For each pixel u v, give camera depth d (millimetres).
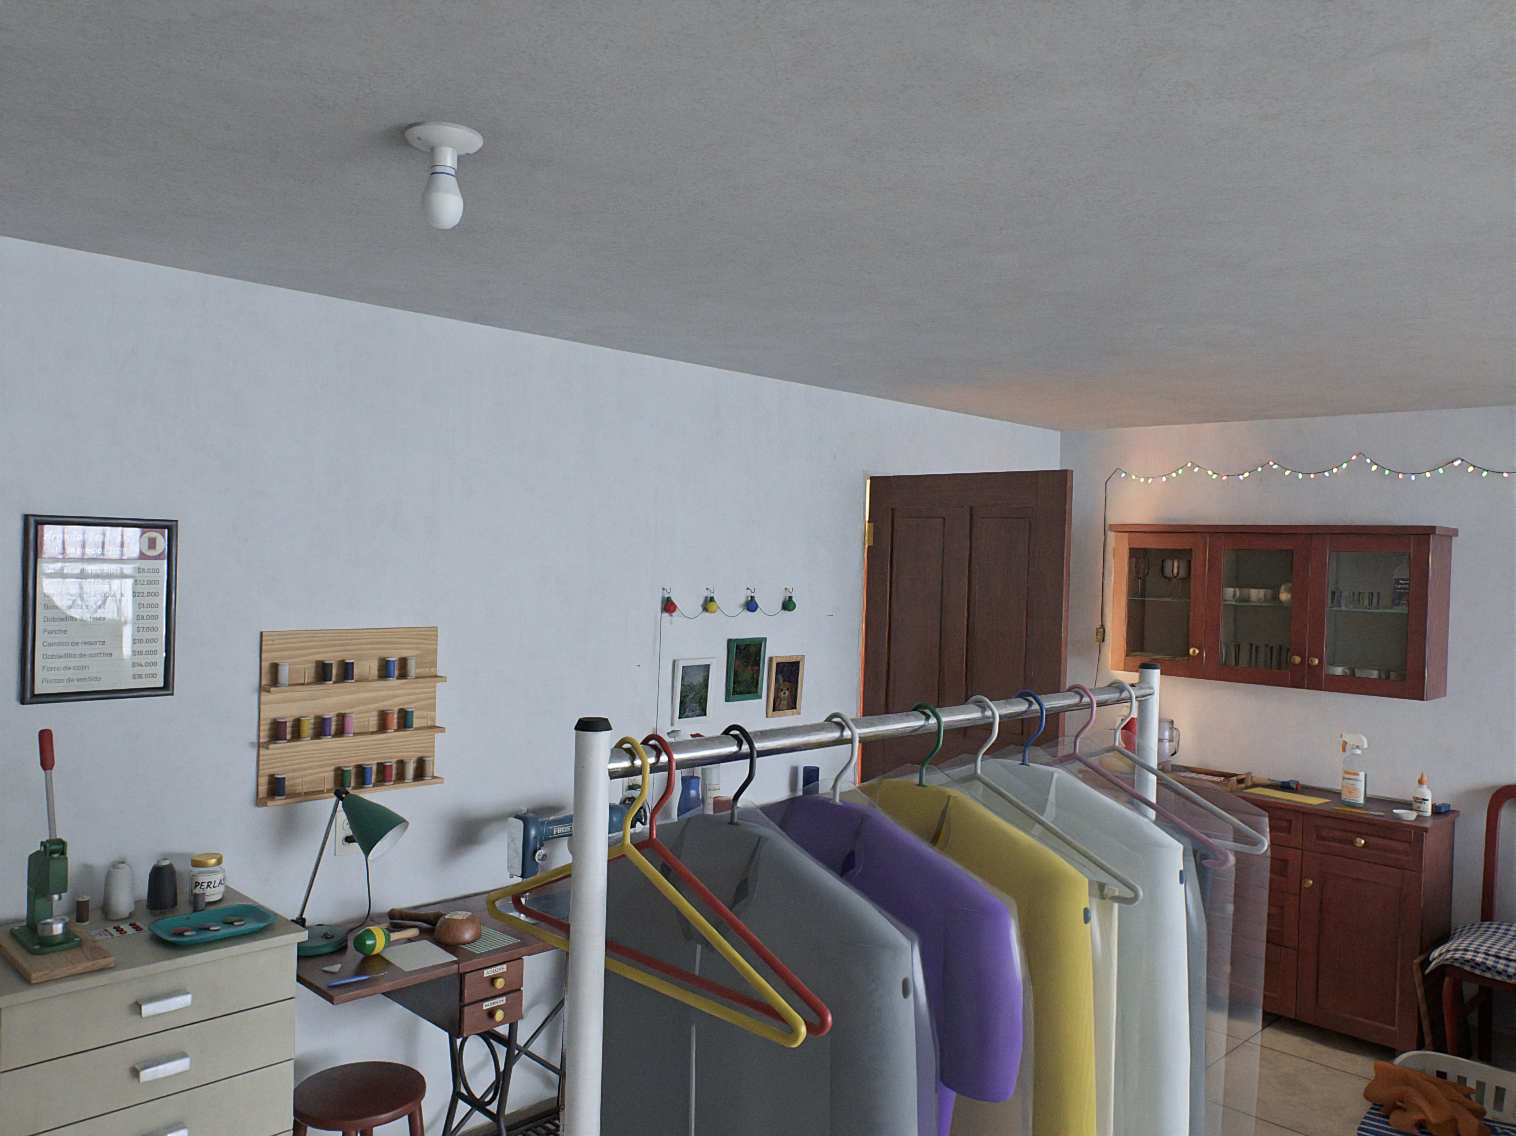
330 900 2950
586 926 915
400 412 3048
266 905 2834
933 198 1965
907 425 4595
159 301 2621
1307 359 3369
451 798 3190
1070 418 4916
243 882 2793
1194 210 1988
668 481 3715
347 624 2961
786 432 4100
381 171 1909
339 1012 2977
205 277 2690
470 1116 3139
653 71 1478
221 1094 2355
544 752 3405
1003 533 3983
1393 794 4417
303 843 2896
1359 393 3985
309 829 2906
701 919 888
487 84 1535
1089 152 1723
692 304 2867
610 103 1588
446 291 2802
